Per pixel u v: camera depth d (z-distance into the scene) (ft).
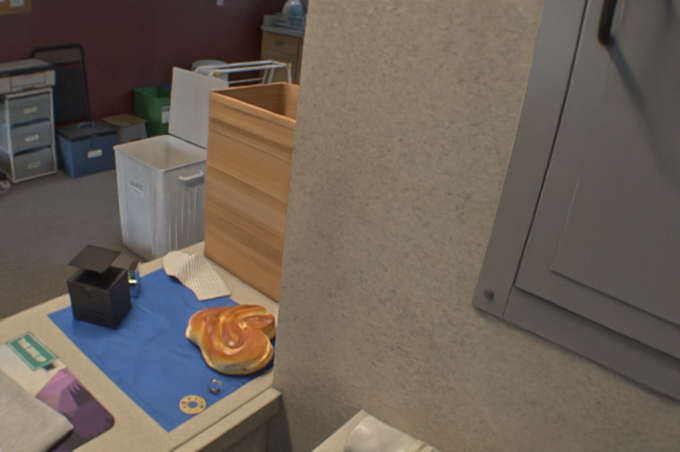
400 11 1.603
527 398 1.709
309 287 2.193
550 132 1.420
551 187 1.447
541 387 1.665
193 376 2.524
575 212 1.418
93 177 11.933
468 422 1.888
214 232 3.396
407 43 1.623
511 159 1.514
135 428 2.179
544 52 1.364
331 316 2.163
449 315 1.814
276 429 2.641
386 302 1.968
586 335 1.511
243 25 16.453
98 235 9.618
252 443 2.605
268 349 2.631
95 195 11.103
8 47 10.986
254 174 2.994
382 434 1.826
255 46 17.207
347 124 1.851
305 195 2.064
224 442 2.275
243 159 3.023
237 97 3.257
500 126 1.519
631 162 1.285
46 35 11.630
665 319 1.328
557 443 1.679
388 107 1.732
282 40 16.187
